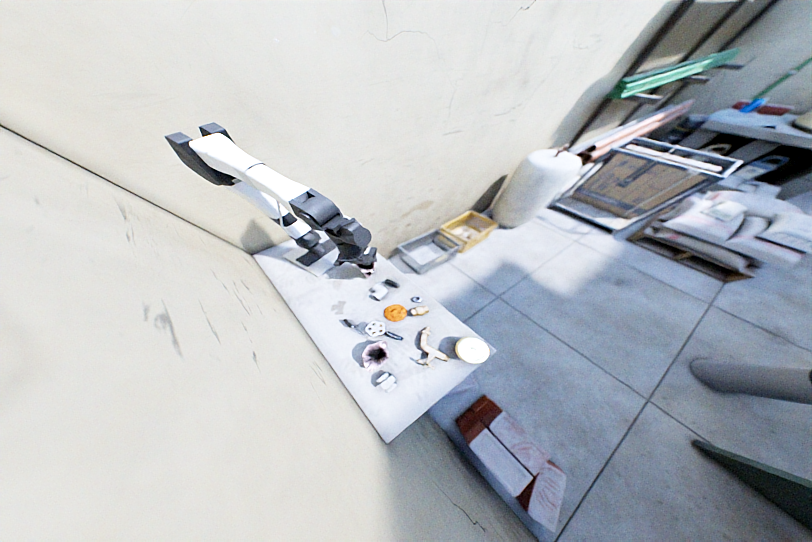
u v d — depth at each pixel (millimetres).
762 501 730
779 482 641
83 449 124
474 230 1601
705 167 1138
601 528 695
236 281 458
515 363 1013
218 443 181
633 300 1224
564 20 634
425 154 776
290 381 327
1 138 262
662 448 818
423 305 580
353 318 557
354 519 225
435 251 1468
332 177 631
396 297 596
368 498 263
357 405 439
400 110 575
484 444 674
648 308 1191
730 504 726
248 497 167
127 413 151
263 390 269
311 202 333
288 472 209
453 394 934
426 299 591
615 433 847
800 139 1542
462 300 1229
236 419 211
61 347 151
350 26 384
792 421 868
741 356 1028
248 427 214
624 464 790
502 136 966
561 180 1093
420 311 530
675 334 1097
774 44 1662
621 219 1578
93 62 275
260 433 219
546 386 952
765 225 1175
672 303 1210
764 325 1125
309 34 363
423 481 402
